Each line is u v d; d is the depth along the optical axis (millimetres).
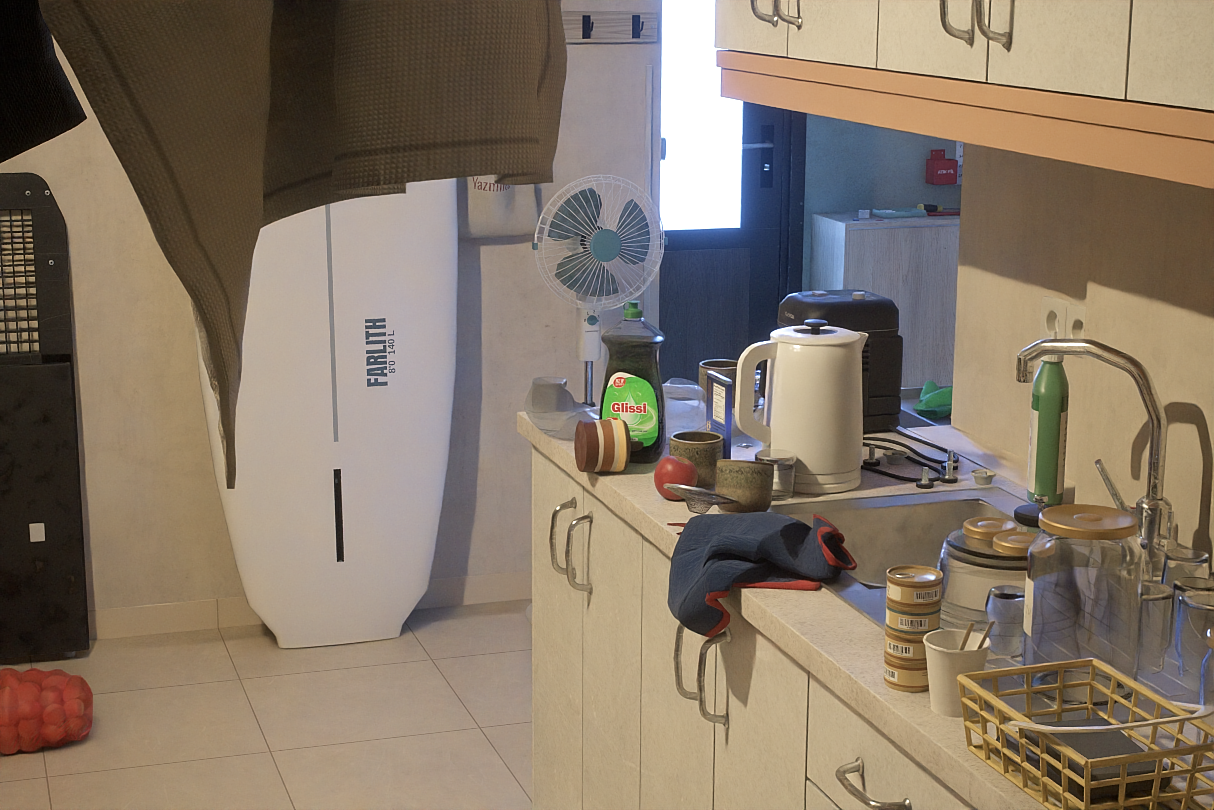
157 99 588
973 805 2128
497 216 5233
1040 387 3126
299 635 5146
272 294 4983
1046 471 3142
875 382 3612
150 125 588
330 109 706
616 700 3365
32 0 648
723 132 7361
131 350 5097
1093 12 2291
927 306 7415
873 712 2352
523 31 627
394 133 614
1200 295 2776
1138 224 2910
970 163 3563
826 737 2538
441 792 4284
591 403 5302
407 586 5204
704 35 7261
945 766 2184
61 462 4973
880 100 2847
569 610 3598
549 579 3710
